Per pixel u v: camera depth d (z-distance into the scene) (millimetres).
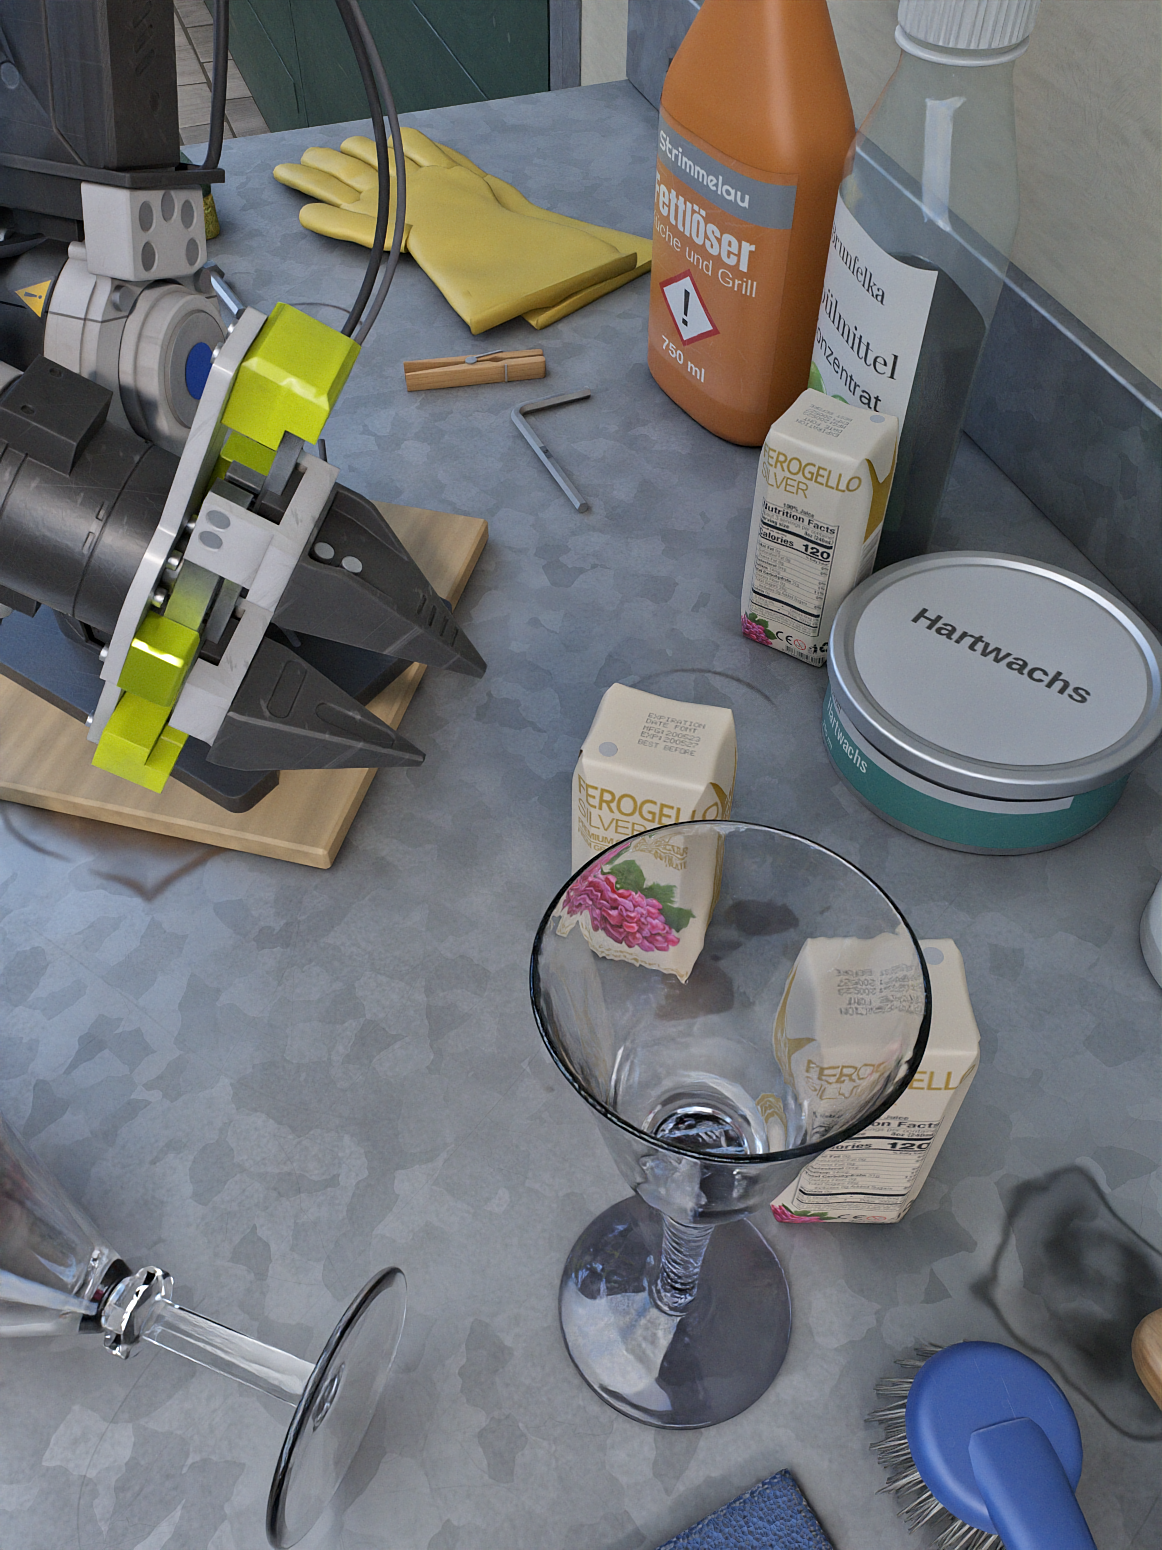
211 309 433
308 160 822
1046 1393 328
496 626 561
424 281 747
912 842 485
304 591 343
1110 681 477
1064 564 587
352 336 709
